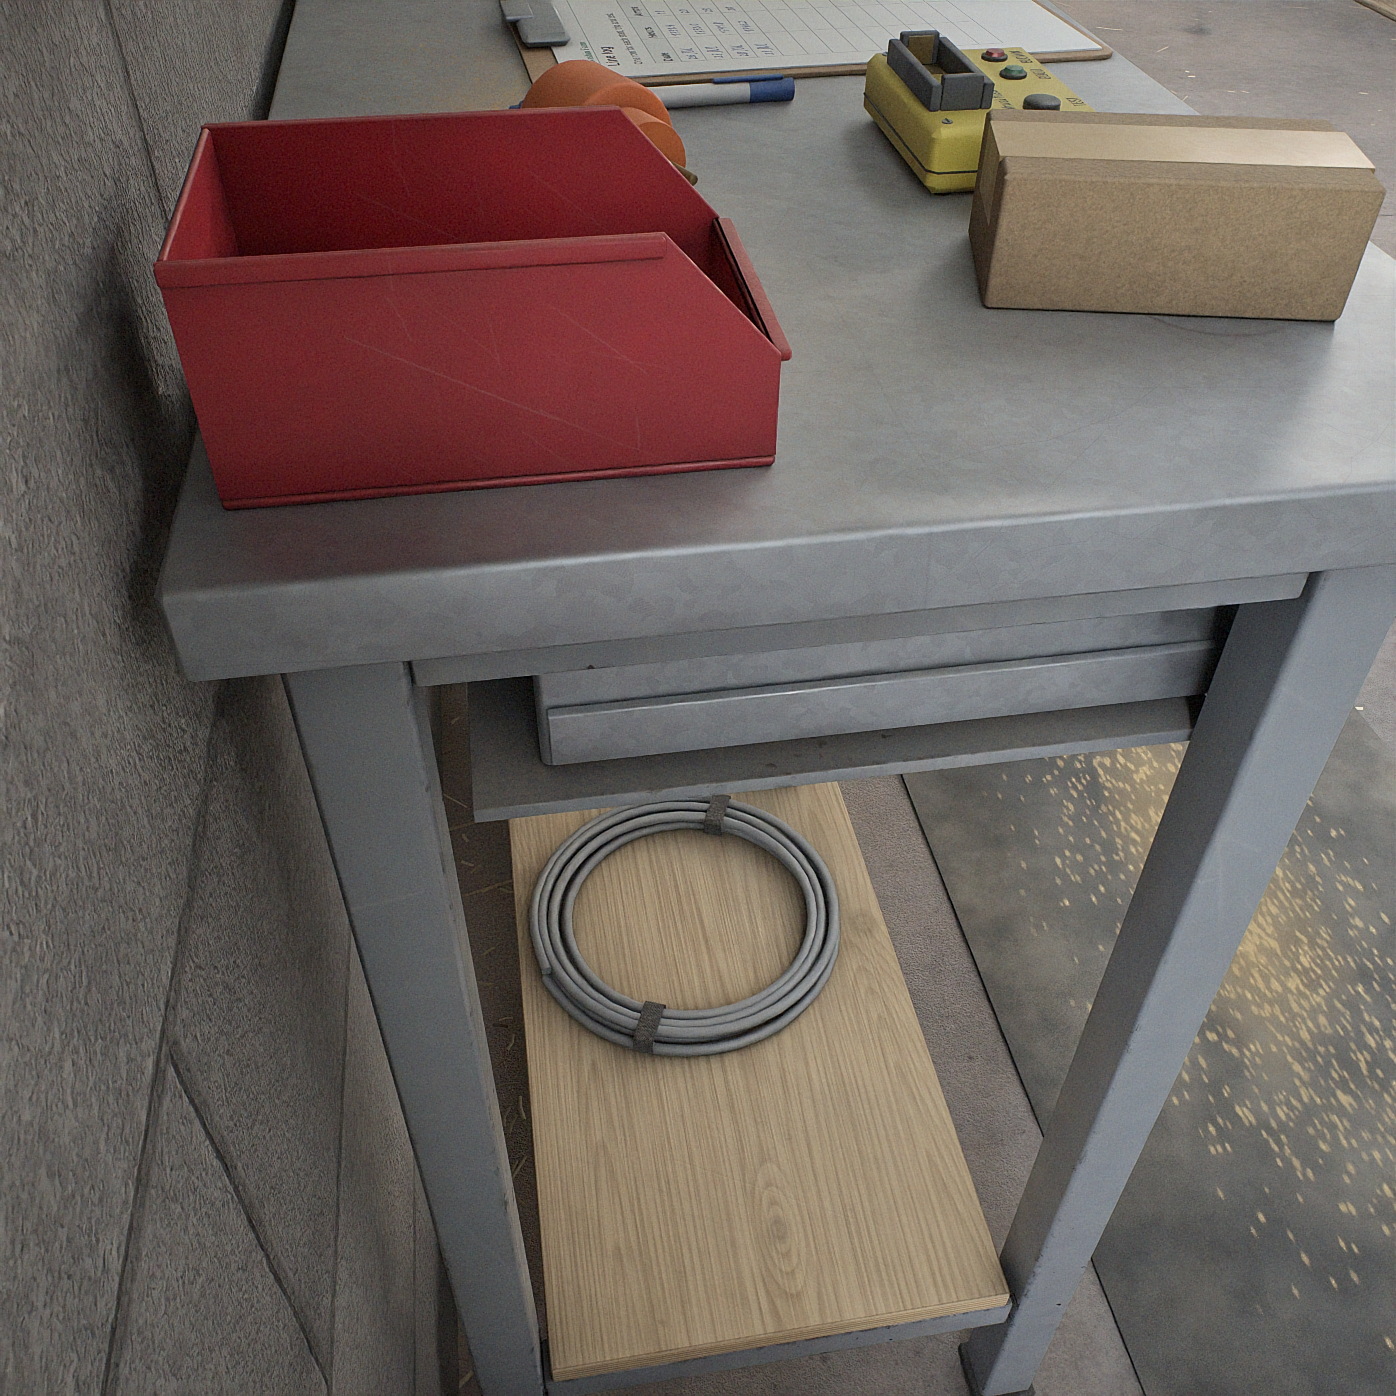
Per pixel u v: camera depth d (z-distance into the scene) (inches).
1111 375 17.44
